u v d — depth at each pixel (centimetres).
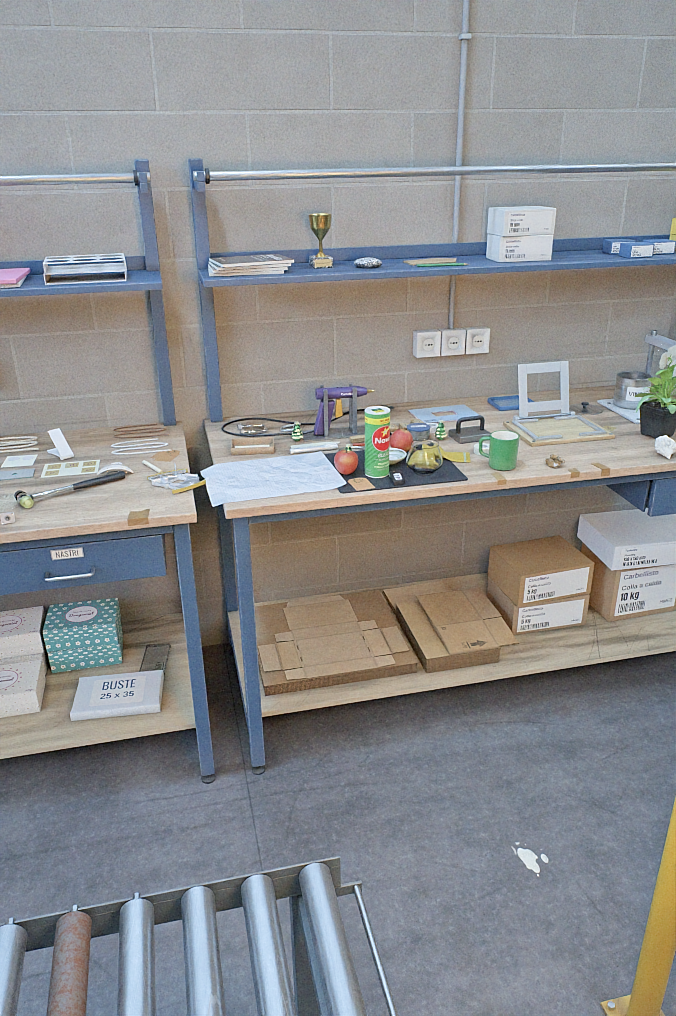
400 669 246.1
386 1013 168.8
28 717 231.2
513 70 235.7
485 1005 170.1
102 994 173.4
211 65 217.3
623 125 249.9
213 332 240.5
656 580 270.9
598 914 189.8
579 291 269.8
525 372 243.1
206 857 206.5
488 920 188.7
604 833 212.0
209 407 251.8
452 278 255.6
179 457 224.1
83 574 191.1
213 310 237.8
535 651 258.0
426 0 222.7
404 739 246.6
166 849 209.0
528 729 250.0
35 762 239.4
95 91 213.6
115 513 190.1
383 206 243.3
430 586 294.3
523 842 209.6
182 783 230.7
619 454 221.7
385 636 259.0
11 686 231.8
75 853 208.2
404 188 242.6
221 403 250.3
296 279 217.9
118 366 245.0
